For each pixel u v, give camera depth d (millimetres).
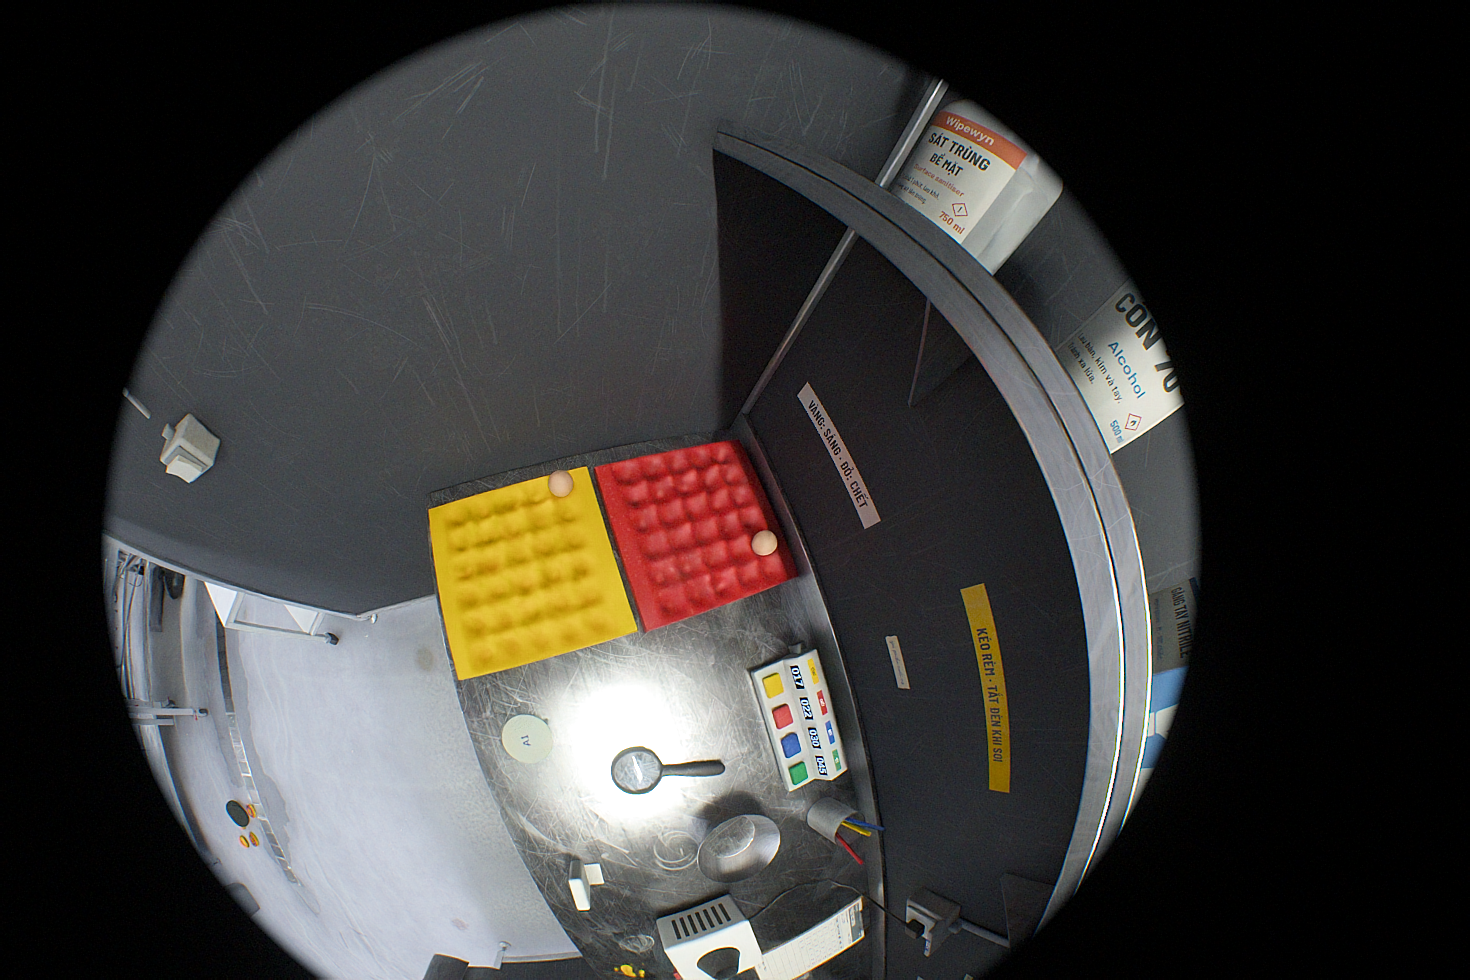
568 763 459
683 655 542
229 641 921
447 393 367
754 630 572
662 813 452
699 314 379
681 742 497
